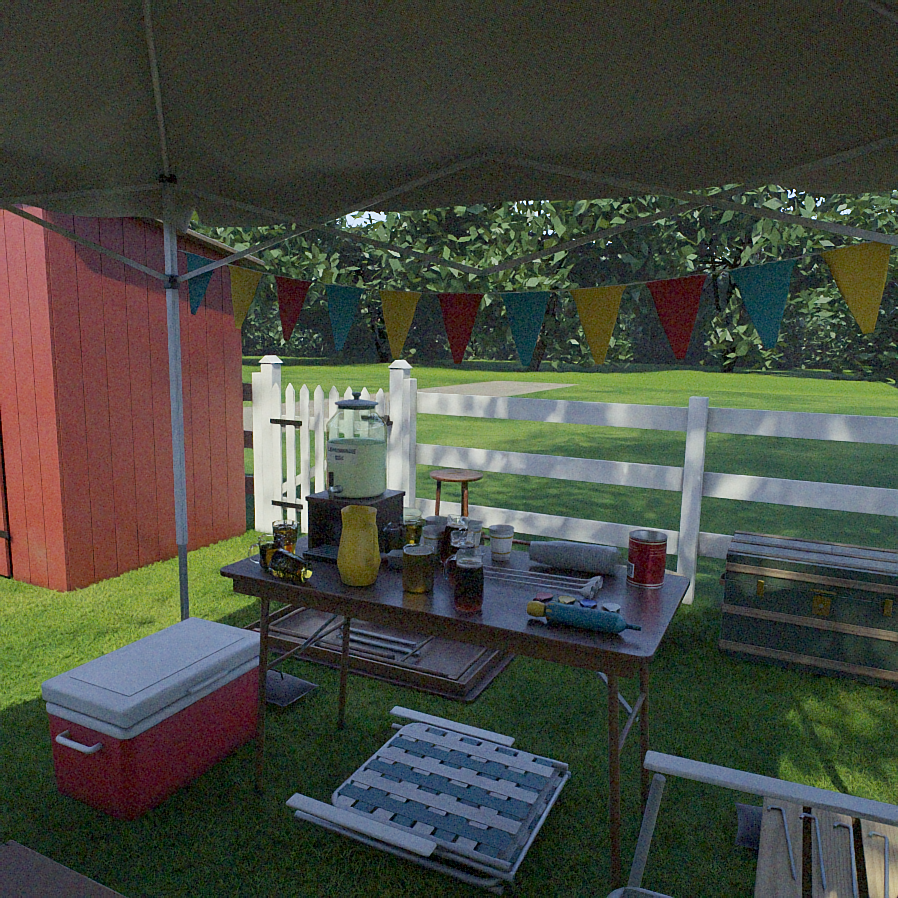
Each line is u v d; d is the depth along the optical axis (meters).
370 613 1.859
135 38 1.768
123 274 4.030
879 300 1.648
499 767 2.228
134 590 3.930
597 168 1.932
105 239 3.909
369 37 1.469
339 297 2.284
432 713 2.712
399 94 1.643
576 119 1.661
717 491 3.863
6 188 2.090
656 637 1.634
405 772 2.192
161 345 4.310
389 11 1.393
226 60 1.756
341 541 1.931
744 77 1.479
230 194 2.410
